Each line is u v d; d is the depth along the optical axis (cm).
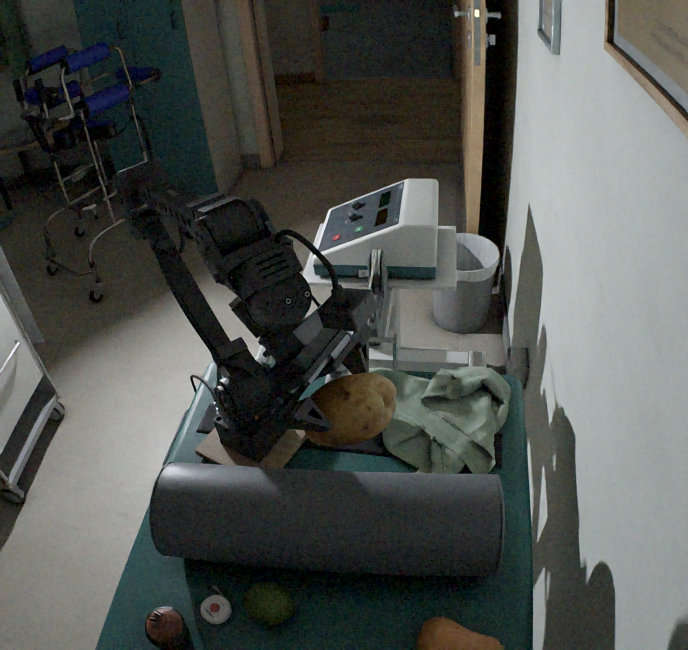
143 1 234.2
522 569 80.9
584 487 86.2
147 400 203.3
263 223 63.8
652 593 51.0
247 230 61.0
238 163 332.2
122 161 298.3
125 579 84.5
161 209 79.6
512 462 95.7
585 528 82.6
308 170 331.9
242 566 85.5
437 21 644.1
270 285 55.7
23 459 171.5
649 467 58.4
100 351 226.1
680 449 50.1
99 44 200.9
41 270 279.8
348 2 796.3
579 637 75.2
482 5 158.9
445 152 337.1
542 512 118.5
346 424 63.5
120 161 298.4
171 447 113.1
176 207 71.3
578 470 91.2
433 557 73.4
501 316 217.5
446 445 97.3
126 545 158.8
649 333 61.6
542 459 124.5
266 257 55.0
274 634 76.7
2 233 320.4
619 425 71.2
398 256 148.6
